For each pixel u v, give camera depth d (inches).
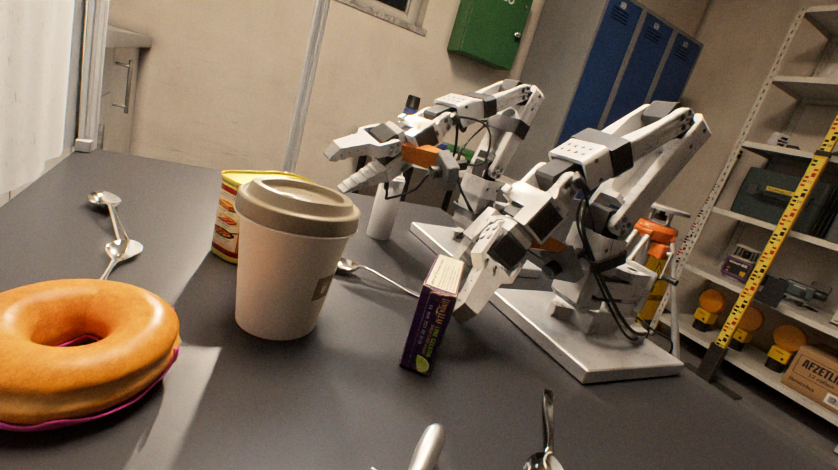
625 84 94.12
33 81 17.23
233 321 12.83
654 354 18.13
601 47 87.44
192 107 75.43
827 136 76.66
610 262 16.73
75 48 22.85
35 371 7.41
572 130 92.01
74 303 9.56
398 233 26.69
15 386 7.24
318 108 85.08
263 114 80.98
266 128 82.11
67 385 7.55
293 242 11.29
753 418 16.74
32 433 7.77
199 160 78.93
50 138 21.29
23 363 7.43
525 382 14.25
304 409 10.25
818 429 83.52
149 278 13.76
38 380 7.37
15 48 15.63
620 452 12.13
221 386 10.19
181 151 77.11
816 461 14.98
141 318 9.40
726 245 110.53
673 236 48.08
